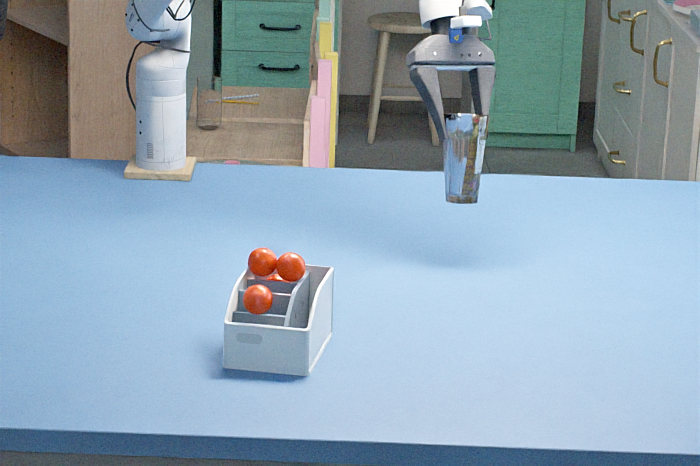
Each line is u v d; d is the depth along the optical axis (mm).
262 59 6962
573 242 3260
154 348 2713
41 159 3654
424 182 3590
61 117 6598
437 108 3076
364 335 2792
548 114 7044
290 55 6959
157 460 2447
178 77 3516
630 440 2455
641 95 5961
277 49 6952
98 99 6019
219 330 2791
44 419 2457
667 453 2421
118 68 6027
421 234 3275
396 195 3499
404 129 7339
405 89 7560
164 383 2588
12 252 3107
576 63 6981
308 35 6946
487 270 3099
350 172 3639
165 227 3264
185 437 2426
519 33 6954
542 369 2685
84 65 5962
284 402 2538
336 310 2891
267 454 2431
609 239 3284
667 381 2657
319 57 4798
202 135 5340
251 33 6942
